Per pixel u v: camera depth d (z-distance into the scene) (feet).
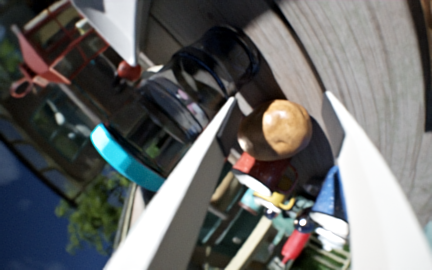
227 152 0.223
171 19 0.539
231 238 10.331
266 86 0.568
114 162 0.267
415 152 0.293
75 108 5.533
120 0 0.559
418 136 0.260
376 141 0.394
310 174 0.895
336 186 0.555
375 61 0.244
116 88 6.556
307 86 0.446
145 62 1.069
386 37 0.190
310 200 1.104
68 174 5.328
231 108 0.248
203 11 0.432
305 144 0.482
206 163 0.178
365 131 0.404
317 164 0.757
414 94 0.214
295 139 0.455
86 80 5.729
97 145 0.267
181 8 0.463
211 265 9.501
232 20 0.409
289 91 0.514
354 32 0.234
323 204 0.552
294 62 0.409
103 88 6.221
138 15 0.440
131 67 1.084
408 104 0.240
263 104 0.528
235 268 2.470
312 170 0.841
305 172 0.919
